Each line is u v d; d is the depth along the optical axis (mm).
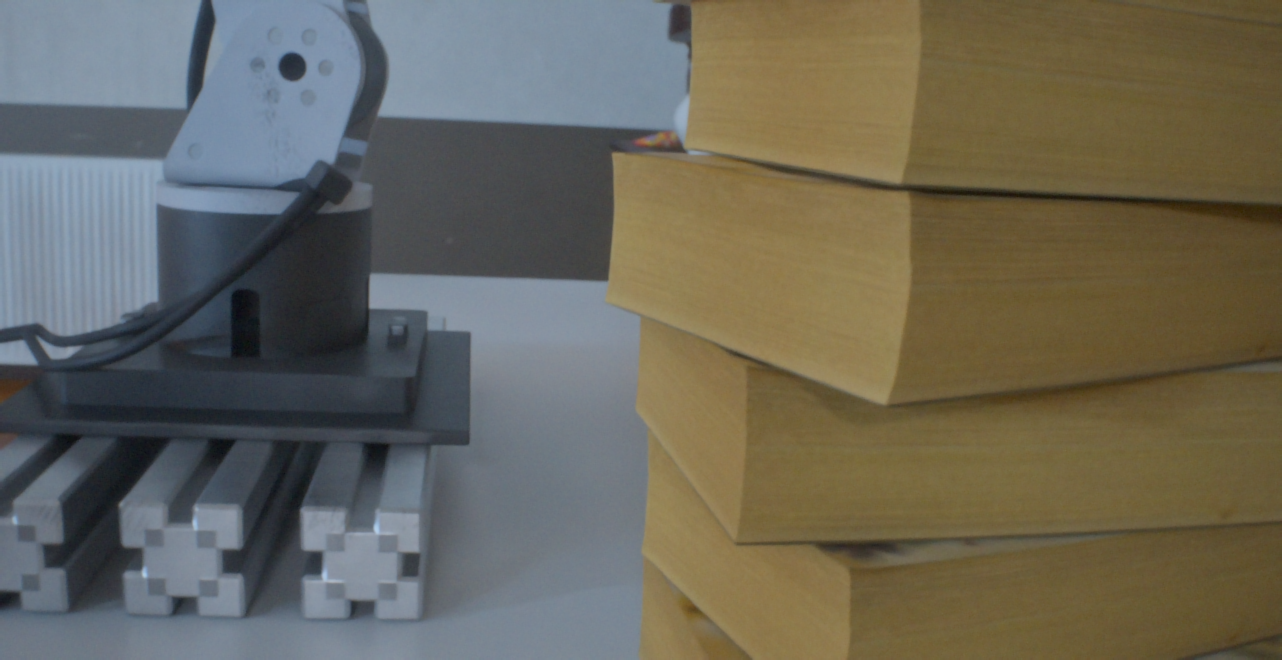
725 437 259
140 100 3799
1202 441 267
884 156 221
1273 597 297
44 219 3699
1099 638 273
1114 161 230
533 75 3947
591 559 443
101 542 401
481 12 3884
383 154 3936
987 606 255
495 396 670
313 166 465
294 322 475
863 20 225
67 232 3709
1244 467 272
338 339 491
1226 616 291
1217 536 283
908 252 206
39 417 422
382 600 377
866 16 224
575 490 520
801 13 249
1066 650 270
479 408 643
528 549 449
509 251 4055
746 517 249
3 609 365
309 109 465
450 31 3884
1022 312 225
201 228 462
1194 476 269
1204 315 259
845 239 221
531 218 4042
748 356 252
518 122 3972
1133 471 265
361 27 489
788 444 245
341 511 370
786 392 244
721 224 257
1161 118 230
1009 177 223
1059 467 261
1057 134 223
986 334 221
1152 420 263
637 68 3986
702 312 266
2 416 420
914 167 215
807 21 247
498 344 807
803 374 237
